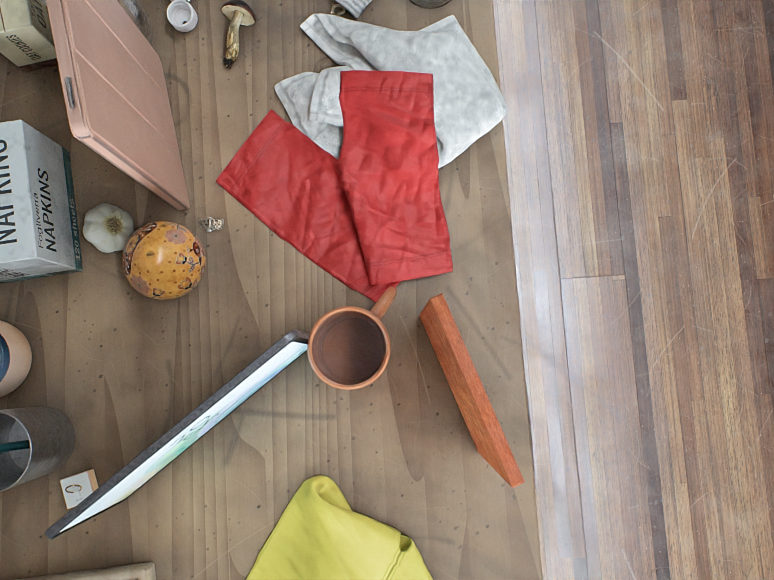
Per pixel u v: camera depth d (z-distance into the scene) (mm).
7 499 726
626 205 1675
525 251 1664
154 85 720
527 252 1663
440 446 733
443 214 755
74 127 503
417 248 747
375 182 746
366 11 780
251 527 724
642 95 1703
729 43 1716
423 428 735
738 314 1650
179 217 756
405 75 724
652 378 1635
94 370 740
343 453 732
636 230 1669
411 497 728
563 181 1681
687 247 1666
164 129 717
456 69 738
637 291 1655
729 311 1651
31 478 669
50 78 771
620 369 1636
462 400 650
